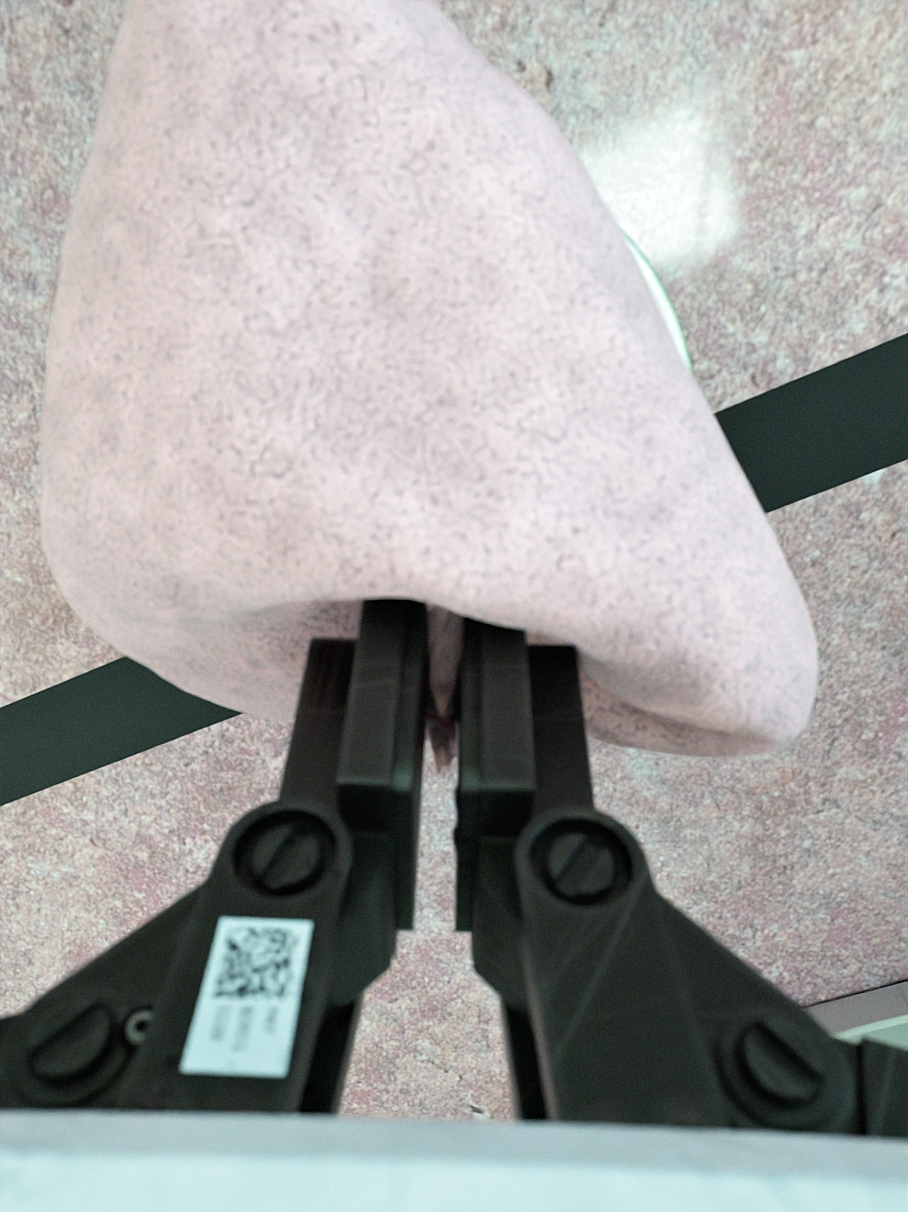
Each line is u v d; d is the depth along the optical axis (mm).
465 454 95
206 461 101
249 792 314
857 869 307
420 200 97
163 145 100
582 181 104
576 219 101
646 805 304
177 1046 68
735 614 99
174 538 106
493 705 92
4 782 320
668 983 72
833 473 256
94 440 110
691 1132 54
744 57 220
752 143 227
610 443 96
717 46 220
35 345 260
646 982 72
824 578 269
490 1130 53
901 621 272
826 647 277
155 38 100
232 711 302
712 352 246
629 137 228
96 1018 74
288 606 125
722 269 238
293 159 97
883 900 311
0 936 348
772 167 228
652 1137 53
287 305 98
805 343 244
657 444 98
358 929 85
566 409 96
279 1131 52
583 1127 54
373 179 97
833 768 293
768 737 111
